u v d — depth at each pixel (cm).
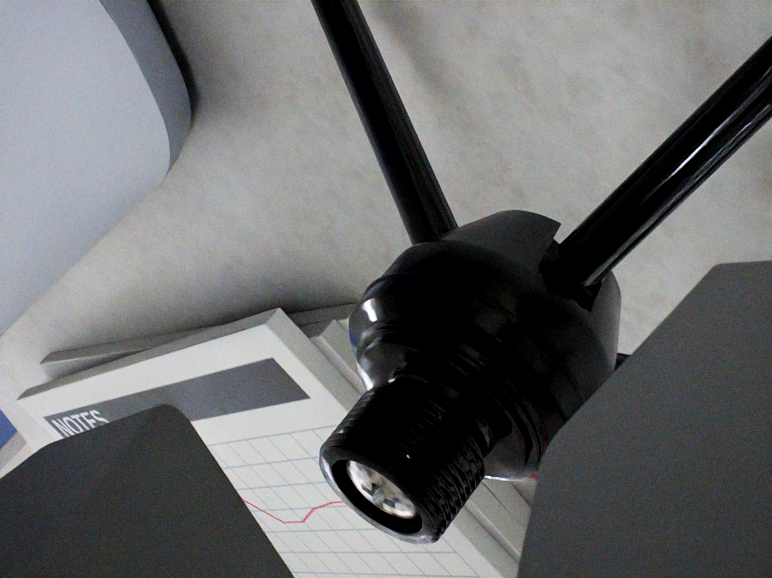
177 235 35.2
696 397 7.5
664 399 7.6
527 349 14.1
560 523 6.7
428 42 24.0
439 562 35.4
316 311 33.3
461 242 14.8
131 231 36.6
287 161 29.5
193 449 11.5
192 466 11.4
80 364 44.6
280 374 33.0
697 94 21.1
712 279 9.0
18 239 25.7
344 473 15.0
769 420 7.0
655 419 7.4
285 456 36.5
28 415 54.3
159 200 34.3
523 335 14.1
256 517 41.3
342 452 14.2
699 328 8.3
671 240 23.9
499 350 14.1
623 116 22.4
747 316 8.3
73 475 10.3
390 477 14.0
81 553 9.5
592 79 22.2
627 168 23.3
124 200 28.1
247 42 27.2
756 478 6.5
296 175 29.7
